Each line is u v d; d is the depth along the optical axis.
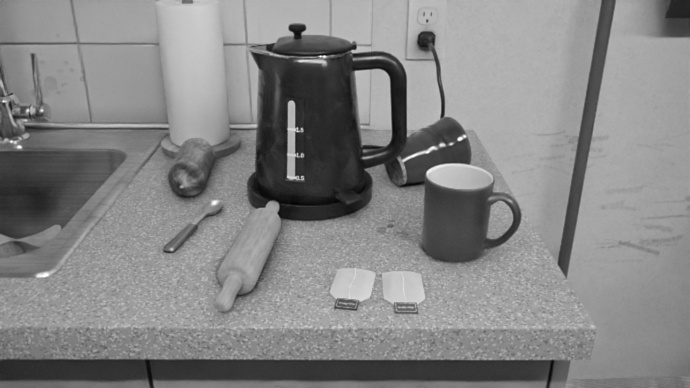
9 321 0.601
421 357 0.610
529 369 0.667
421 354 0.608
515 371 0.668
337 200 0.816
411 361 0.662
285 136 0.781
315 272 0.688
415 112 1.163
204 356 0.608
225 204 0.851
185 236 0.750
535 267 0.700
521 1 1.080
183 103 0.984
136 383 0.673
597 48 1.052
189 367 0.664
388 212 0.831
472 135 1.132
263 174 0.821
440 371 0.668
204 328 0.594
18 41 1.096
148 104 1.145
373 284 0.666
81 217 0.806
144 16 1.079
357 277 0.668
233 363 0.662
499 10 1.086
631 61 1.124
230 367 0.664
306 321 0.604
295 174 0.792
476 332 0.597
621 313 1.356
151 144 1.068
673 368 1.421
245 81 1.128
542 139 1.187
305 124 0.771
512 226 0.683
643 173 1.217
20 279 0.671
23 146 1.057
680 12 1.037
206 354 0.607
